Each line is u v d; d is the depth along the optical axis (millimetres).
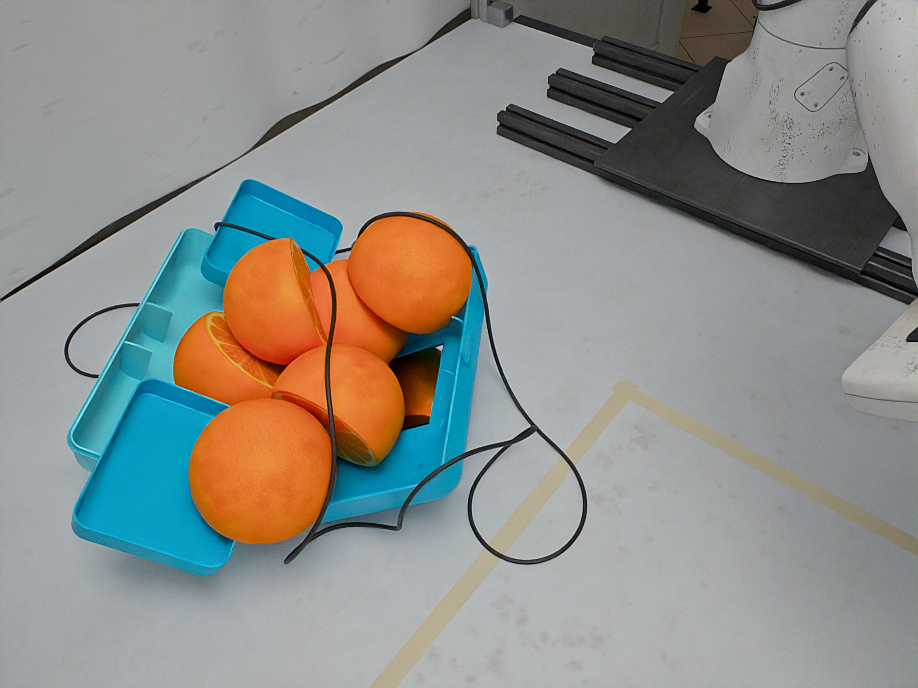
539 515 595
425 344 654
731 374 684
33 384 700
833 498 598
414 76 1054
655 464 623
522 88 1024
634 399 668
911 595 544
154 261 810
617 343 713
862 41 316
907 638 524
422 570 567
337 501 538
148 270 800
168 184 883
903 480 607
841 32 703
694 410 659
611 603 546
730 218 776
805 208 780
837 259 728
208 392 571
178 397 567
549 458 630
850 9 688
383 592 557
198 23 810
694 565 564
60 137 764
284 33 927
